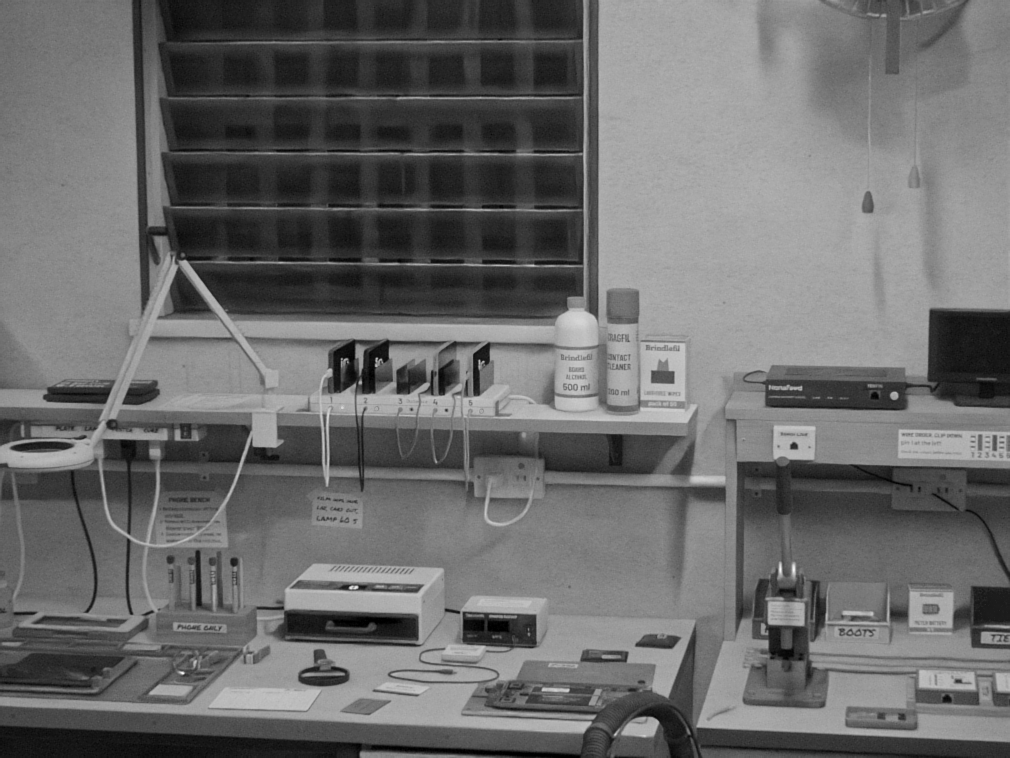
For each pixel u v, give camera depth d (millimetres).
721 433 3848
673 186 3800
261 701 3431
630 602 3919
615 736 2777
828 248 3771
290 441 3982
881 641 3659
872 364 3787
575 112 3857
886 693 3391
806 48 3728
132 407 3843
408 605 3727
